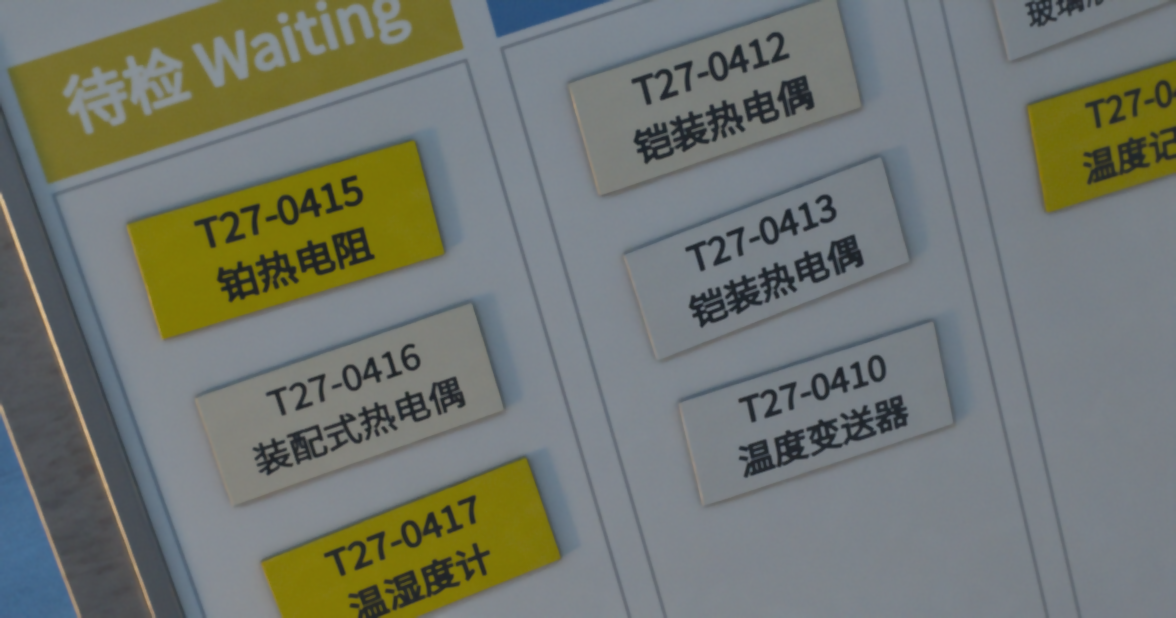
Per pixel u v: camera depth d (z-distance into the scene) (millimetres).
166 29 951
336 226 986
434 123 989
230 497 1004
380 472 1021
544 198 1010
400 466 1023
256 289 984
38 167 952
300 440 1005
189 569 1010
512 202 1007
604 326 1031
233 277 980
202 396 990
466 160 997
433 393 1015
